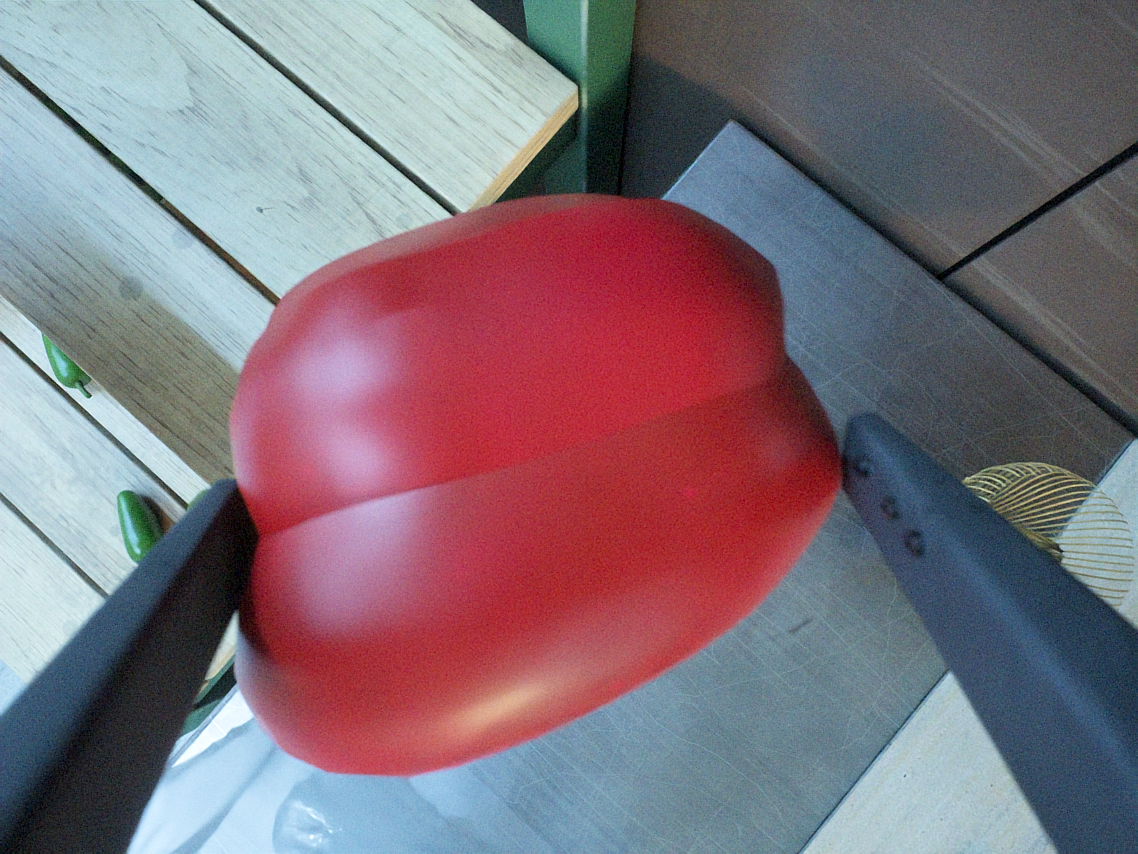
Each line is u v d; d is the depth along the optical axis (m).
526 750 0.369
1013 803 0.355
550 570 0.086
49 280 0.389
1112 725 0.058
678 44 0.390
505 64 0.391
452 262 0.090
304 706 0.089
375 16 0.396
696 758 0.366
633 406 0.088
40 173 0.395
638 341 0.086
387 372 0.085
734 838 0.362
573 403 0.087
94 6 0.402
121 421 0.628
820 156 0.383
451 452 0.086
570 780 0.367
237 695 0.376
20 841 0.060
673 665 0.102
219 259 0.387
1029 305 0.362
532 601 0.086
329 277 0.109
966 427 0.376
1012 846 0.354
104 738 0.071
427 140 0.389
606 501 0.087
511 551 0.086
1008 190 0.311
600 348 0.086
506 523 0.086
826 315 0.383
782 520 0.094
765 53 0.348
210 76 0.396
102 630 0.080
